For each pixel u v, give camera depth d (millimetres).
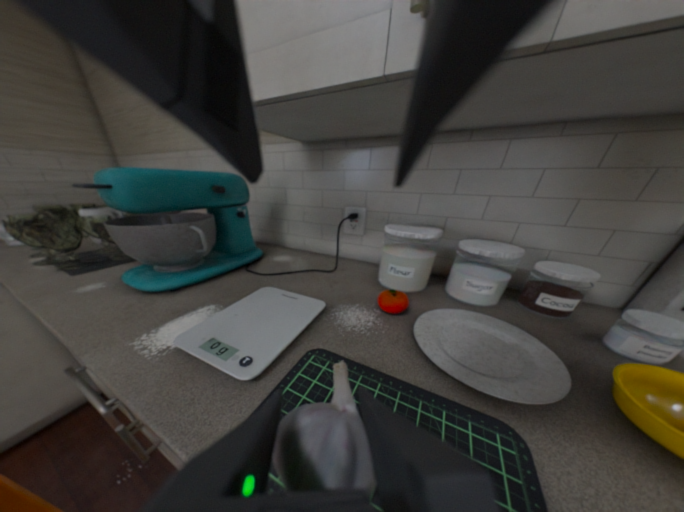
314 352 333
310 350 337
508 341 358
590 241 452
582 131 398
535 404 262
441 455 72
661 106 318
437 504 60
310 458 95
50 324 388
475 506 60
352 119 413
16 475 726
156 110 912
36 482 710
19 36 888
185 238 489
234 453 74
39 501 301
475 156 483
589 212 436
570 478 196
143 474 734
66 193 1096
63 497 678
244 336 348
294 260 727
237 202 639
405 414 246
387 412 100
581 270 414
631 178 393
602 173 407
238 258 649
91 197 1176
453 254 589
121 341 351
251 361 297
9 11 857
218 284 549
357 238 707
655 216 398
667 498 185
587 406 261
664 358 313
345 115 389
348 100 318
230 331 358
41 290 504
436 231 474
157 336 363
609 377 302
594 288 480
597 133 391
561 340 373
